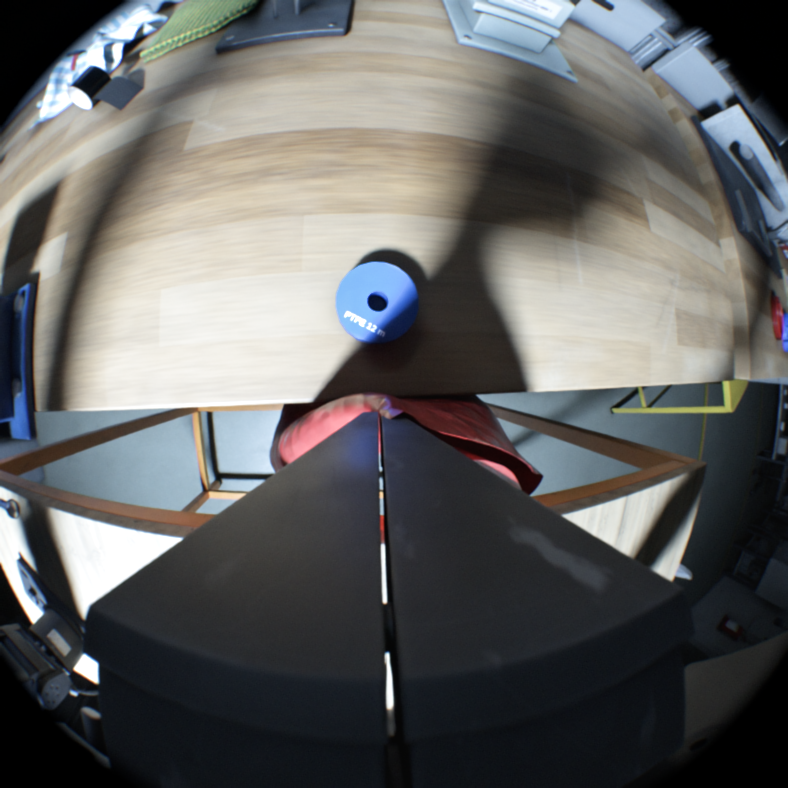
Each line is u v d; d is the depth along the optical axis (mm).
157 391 175
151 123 146
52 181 123
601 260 218
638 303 228
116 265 160
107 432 439
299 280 185
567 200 209
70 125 110
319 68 166
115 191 150
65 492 164
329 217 184
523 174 202
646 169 224
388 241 192
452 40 179
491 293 205
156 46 107
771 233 280
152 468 988
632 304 227
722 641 1085
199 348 178
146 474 985
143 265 165
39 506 127
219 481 1015
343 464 52
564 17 109
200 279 174
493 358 209
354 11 157
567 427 487
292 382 190
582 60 202
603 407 1267
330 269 188
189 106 151
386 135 183
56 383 155
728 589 1722
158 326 172
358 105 177
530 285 209
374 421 87
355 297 178
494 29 160
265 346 186
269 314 184
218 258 175
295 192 179
